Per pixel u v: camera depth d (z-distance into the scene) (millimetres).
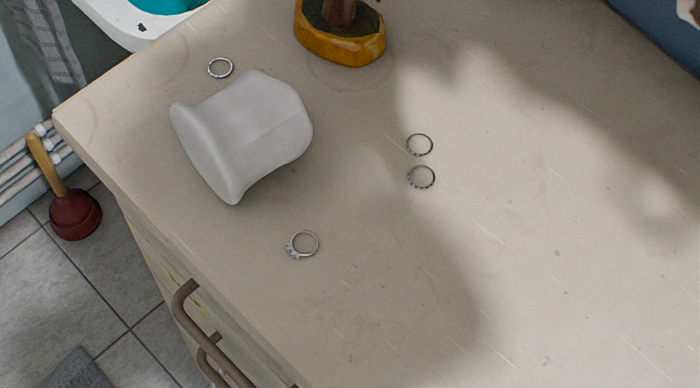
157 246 707
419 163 566
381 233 537
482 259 529
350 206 546
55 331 1399
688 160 576
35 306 1421
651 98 605
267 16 632
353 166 563
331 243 532
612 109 598
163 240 538
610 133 586
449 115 588
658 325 508
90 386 1343
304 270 521
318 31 592
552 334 504
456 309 511
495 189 557
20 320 1406
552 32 635
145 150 564
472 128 583
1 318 1406
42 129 1372
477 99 597
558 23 641
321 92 595
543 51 624
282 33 623
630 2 625
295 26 611
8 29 1192
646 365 494
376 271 522
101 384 1345
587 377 489
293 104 505
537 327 506
